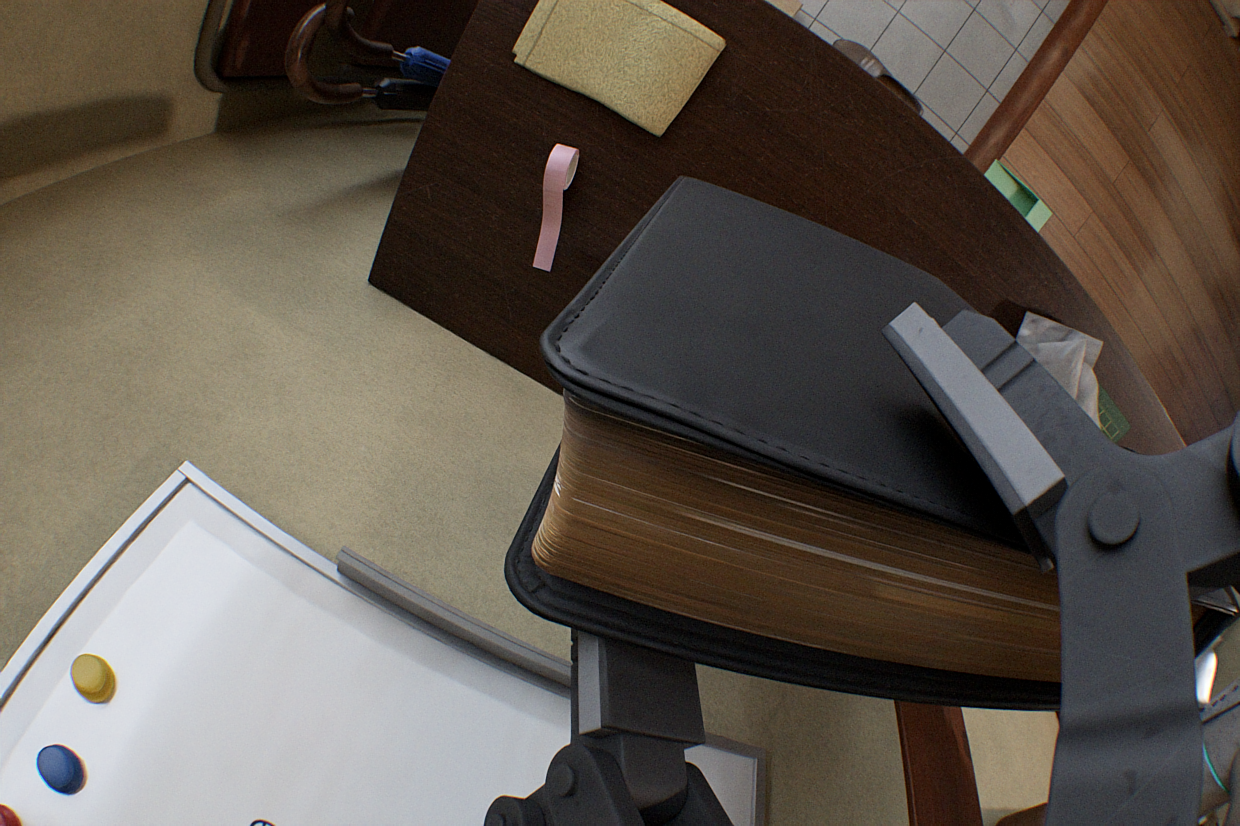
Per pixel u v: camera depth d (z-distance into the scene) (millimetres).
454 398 460
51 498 191
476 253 474
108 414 251
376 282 506
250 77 527
